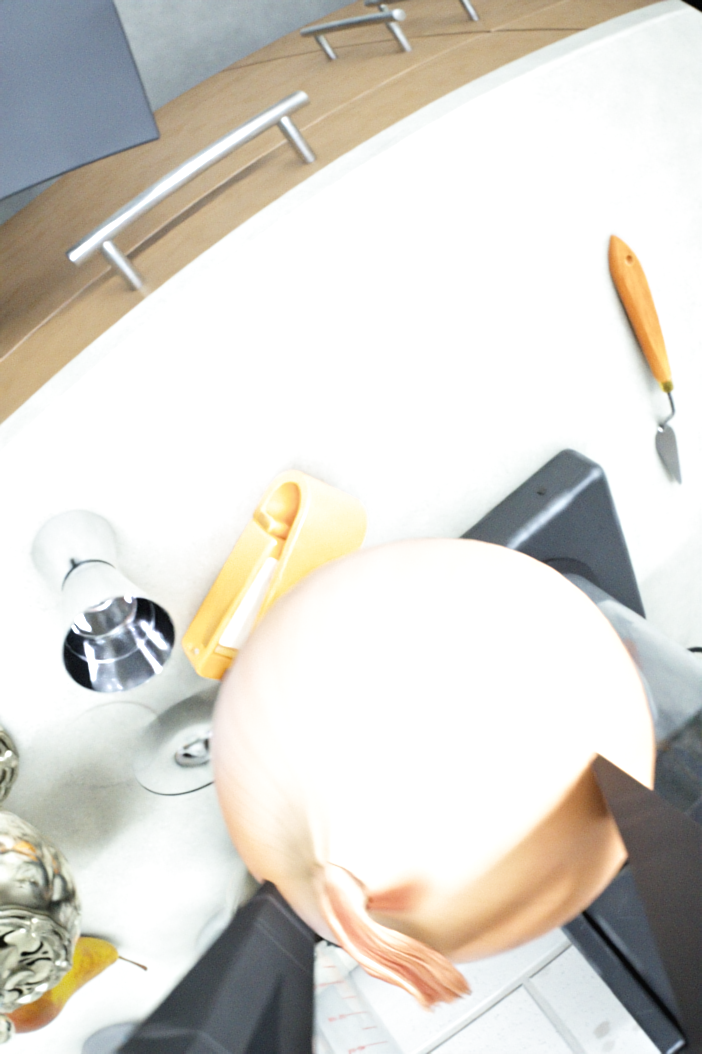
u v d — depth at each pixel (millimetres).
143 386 324
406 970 92
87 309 425
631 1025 589
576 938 309
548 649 105
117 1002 605
